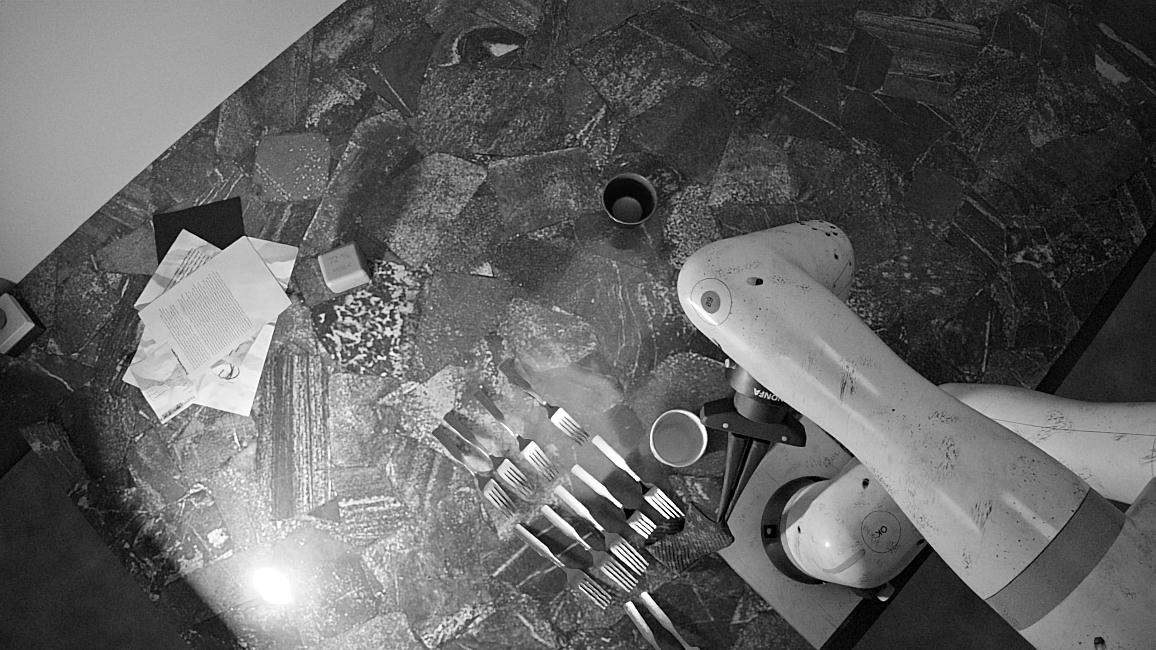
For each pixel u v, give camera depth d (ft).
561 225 4.100
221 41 3.914
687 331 3.969
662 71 4.334
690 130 4.246
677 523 3.693
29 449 6.169
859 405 2.058
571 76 4.318
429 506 3.741
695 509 3.235
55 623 5.884
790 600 3.601
